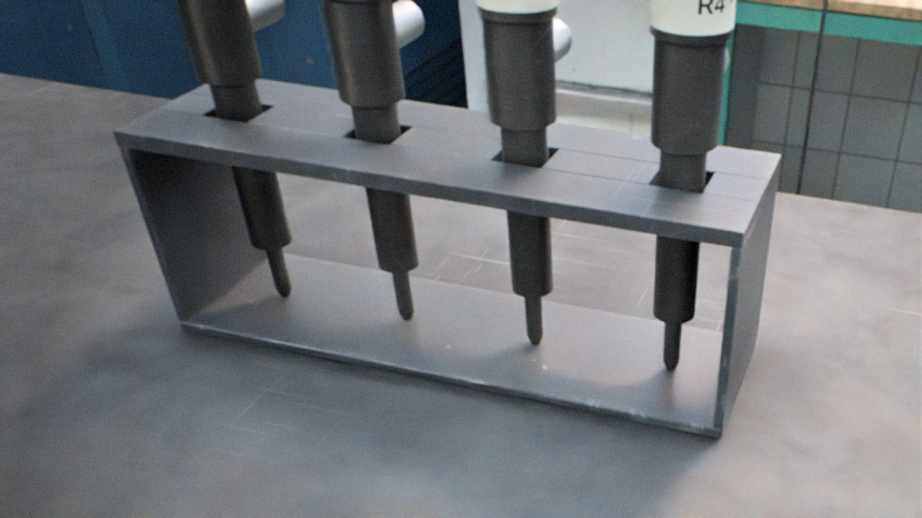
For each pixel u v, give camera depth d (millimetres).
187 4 331
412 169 331
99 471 333
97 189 503
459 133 358
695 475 344
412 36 354
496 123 330
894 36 1266
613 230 490
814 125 2474
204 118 359
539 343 399
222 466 338
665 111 310
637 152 351
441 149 346
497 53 313
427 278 445
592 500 332
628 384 379
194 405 364
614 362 391
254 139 346
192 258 396
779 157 353
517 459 347
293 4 1767
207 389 372
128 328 403
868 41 2310
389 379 382
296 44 1817
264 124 357
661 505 331
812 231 498
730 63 1679
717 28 291
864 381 395
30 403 361
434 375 381
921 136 2419
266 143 343
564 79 1837
